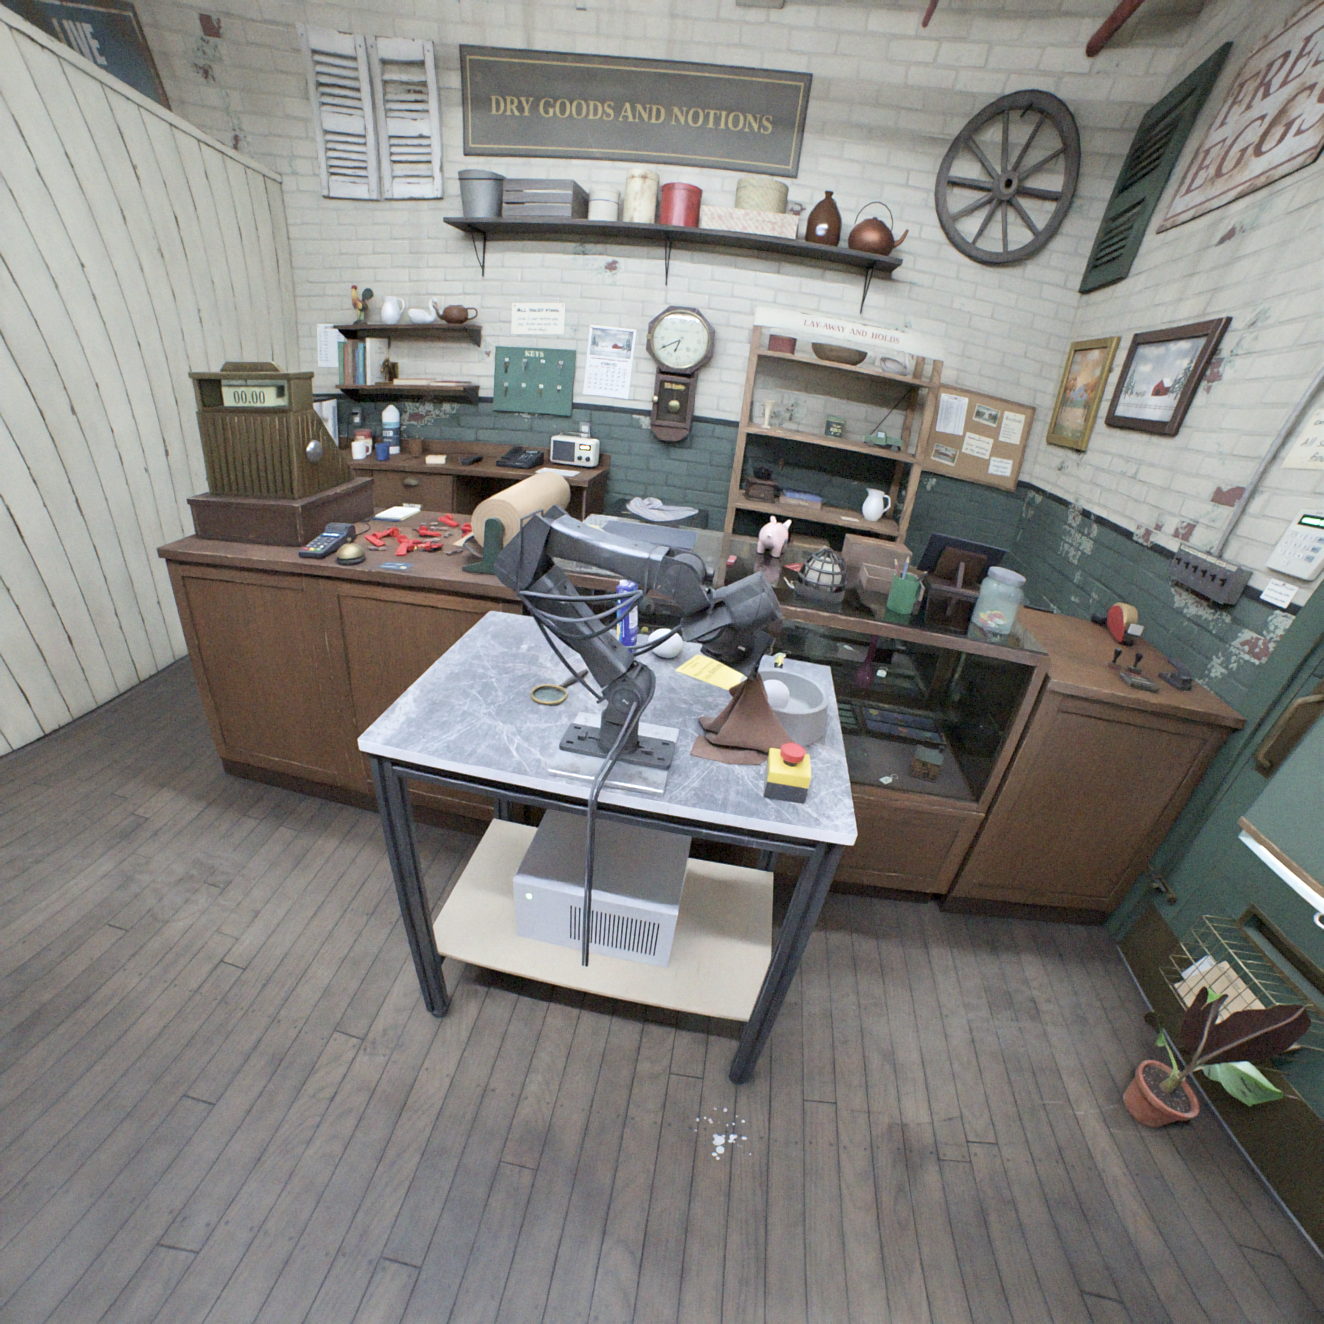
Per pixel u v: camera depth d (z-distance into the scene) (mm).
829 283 2713
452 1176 1115
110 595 2309
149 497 2407
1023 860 1805
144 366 2250
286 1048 1287
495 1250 1008
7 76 1781
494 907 1508
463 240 2790
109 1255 938
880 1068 1445
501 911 1500
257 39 2459
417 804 2000
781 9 2187
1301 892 1254
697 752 1093
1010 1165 1221
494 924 1462
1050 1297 1020
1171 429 1846
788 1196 1154
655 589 882
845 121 2339
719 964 1439
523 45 2343
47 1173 1020
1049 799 1683
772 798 1003
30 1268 924
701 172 2523
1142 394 2035
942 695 2187
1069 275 2500
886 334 2467
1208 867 1515
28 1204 985
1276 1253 1131
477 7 2303
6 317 1814
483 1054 1380
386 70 2444
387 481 3055
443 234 2778
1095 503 2368
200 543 1687
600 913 1351
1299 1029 1065
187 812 1900
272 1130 1124
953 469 3061
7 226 1797
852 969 1730
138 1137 1075
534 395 3158
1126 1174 1215
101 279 2042
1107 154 2270
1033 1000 1643
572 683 1259
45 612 2049
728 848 1908
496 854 1669
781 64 2268
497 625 1460
